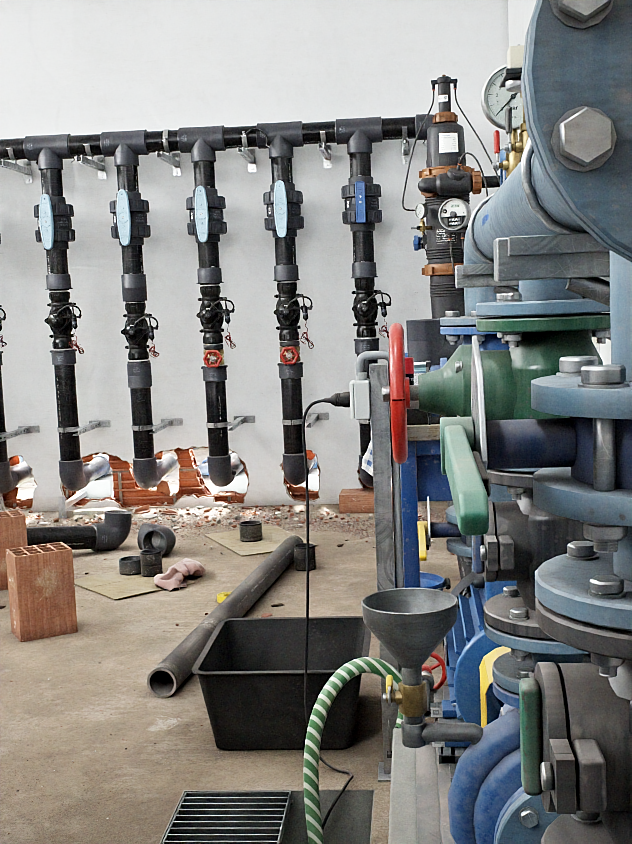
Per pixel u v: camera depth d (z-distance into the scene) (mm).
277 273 5825
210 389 5923
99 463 6490
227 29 5946
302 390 6136
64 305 5952
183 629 3915
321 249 6039
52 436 6284
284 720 2801
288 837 2609
